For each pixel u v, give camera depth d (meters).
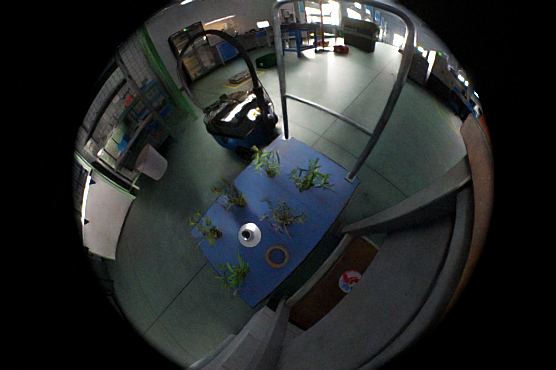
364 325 0.100
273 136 0.922
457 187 0.064
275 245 0.534
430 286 0.052
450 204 0.083
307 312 0.410
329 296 0.434
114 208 0.733
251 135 0.795
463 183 0.051
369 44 2.294
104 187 0.527
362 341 0.066
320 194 0.621
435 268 0.065
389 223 0.261
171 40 0.974
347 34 2.455
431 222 0.133
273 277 0.489
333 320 0.179
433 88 1.295
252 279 0.492
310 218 0.582
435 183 0.125
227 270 0.518
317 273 0.507
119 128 1.176
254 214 0.623
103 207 0.522
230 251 0.557
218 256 0.550
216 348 0.236
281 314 0.359
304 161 0.706
